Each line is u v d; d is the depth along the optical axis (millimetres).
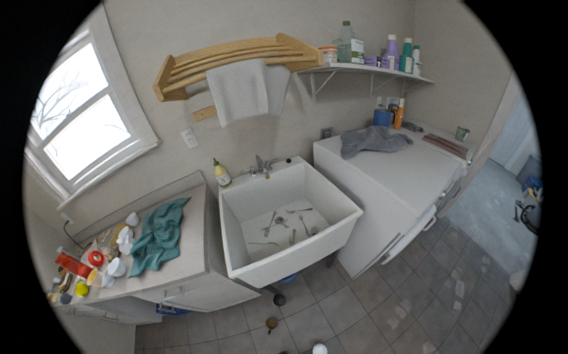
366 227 640
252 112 394
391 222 472
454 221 1034
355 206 564
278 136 861
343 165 658
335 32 549
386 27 567
